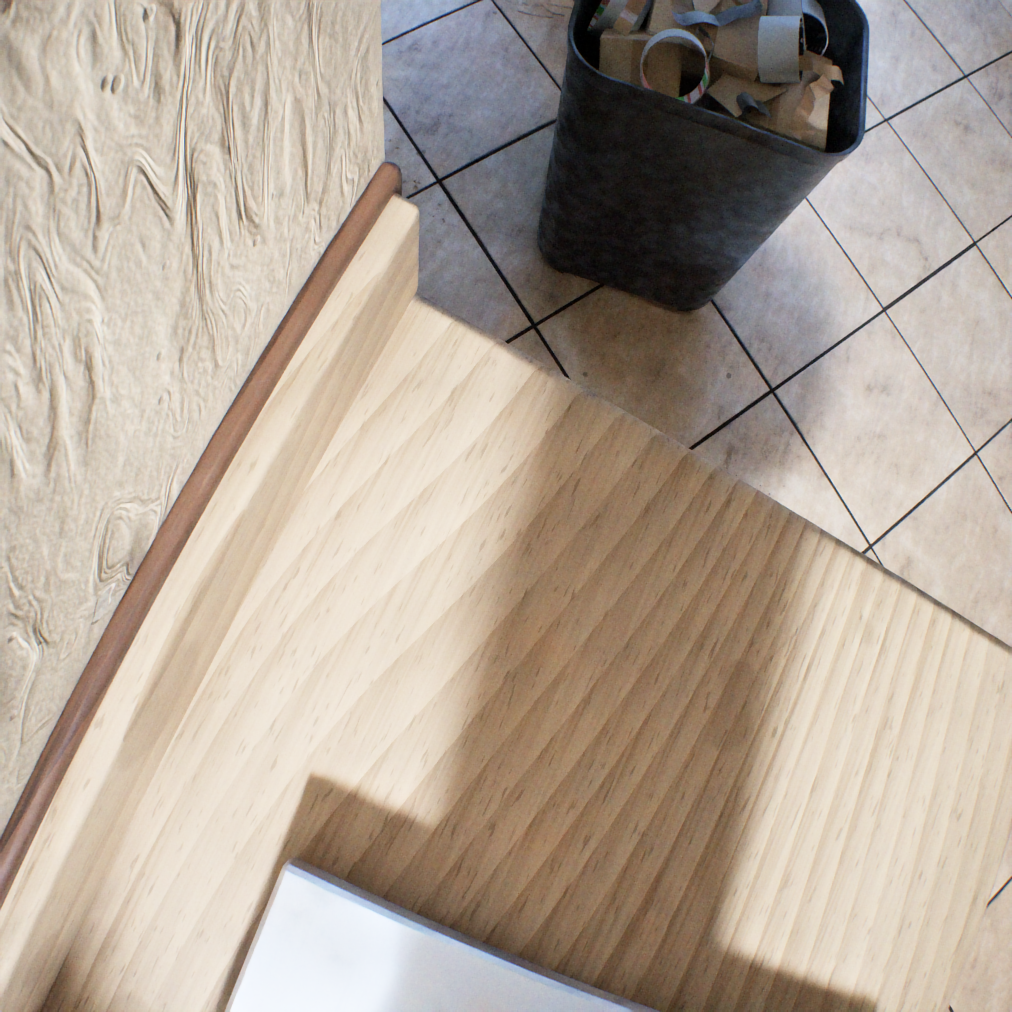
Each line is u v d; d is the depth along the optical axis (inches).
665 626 10.31
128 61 4.11
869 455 54.95
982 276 59.77
